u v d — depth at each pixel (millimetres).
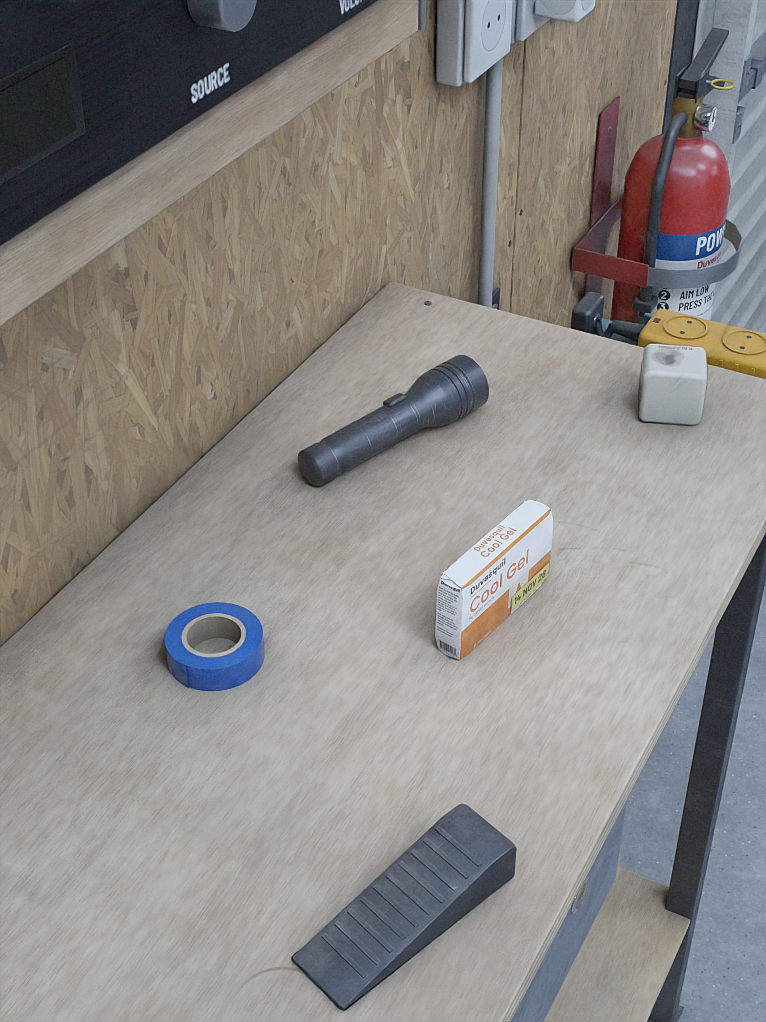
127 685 923
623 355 1222
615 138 1778
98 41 468
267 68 563
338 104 1148
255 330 1135
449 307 1286
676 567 1009
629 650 944
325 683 923
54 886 802
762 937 1784
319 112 1125
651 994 1488
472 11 1237
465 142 1391
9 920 785
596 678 925
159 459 1064
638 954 1525
